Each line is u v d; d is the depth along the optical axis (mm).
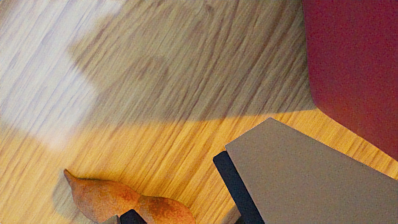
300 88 310
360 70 234
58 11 285
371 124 235
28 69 289
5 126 293
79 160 302
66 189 305
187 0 293
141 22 292
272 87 308
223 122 309
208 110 306
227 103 307
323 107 292
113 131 301
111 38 291
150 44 295
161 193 312
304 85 310
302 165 56
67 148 300
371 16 214
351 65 244
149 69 297
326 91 282
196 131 308
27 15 284
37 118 295
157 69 298
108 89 297
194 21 295
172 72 299
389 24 202
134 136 304
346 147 321
